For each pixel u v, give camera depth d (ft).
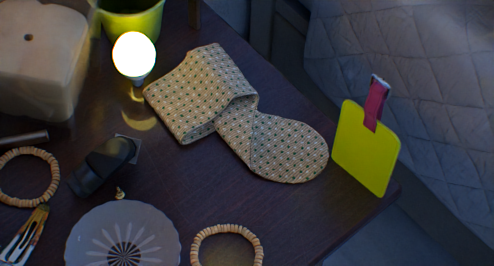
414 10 3.646
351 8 3.961
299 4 4.541
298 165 3.076
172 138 3.134
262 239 2.941
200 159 3.093
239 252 2.914
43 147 3.101
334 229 2.966
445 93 3.740
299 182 3.050
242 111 3.146
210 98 3.143
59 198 3.000
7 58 2.867
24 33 2.930
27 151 3.065
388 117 4.259
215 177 3.057
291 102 3.226
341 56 4.253
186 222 2.966
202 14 3.426
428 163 4.187
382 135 2.760
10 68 2.861
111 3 3.343
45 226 2.945
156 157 3.092
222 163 3.087
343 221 2.983
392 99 4.131
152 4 3.361
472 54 3.525
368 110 2.686
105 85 3.244
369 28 3.929
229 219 2.976
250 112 3.143
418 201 4.635
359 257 4.942
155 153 3.100
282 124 3.161
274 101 3.226
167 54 3.323
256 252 2.893
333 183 3.057
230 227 2.934
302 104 3.222
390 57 3.921
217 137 3.141
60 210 2.977
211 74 3.158
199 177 3.056
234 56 3.326
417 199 4.631
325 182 3.058
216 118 3.124
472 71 3.546
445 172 4.108
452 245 4.620
